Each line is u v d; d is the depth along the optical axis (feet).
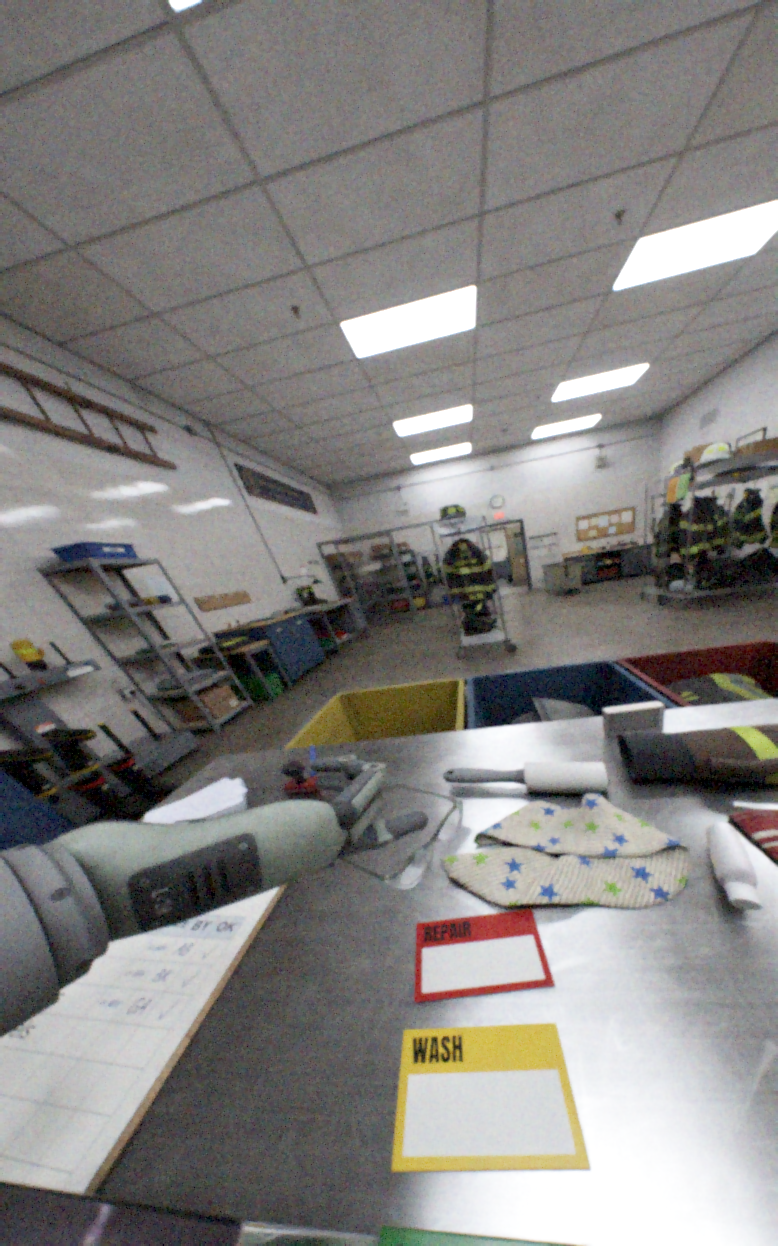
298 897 1.247
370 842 0.699
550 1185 0.602
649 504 25.688
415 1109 0.705
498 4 4.609
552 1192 0.596
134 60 4.555
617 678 3.583
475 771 1.639
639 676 3.286
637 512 26.003
